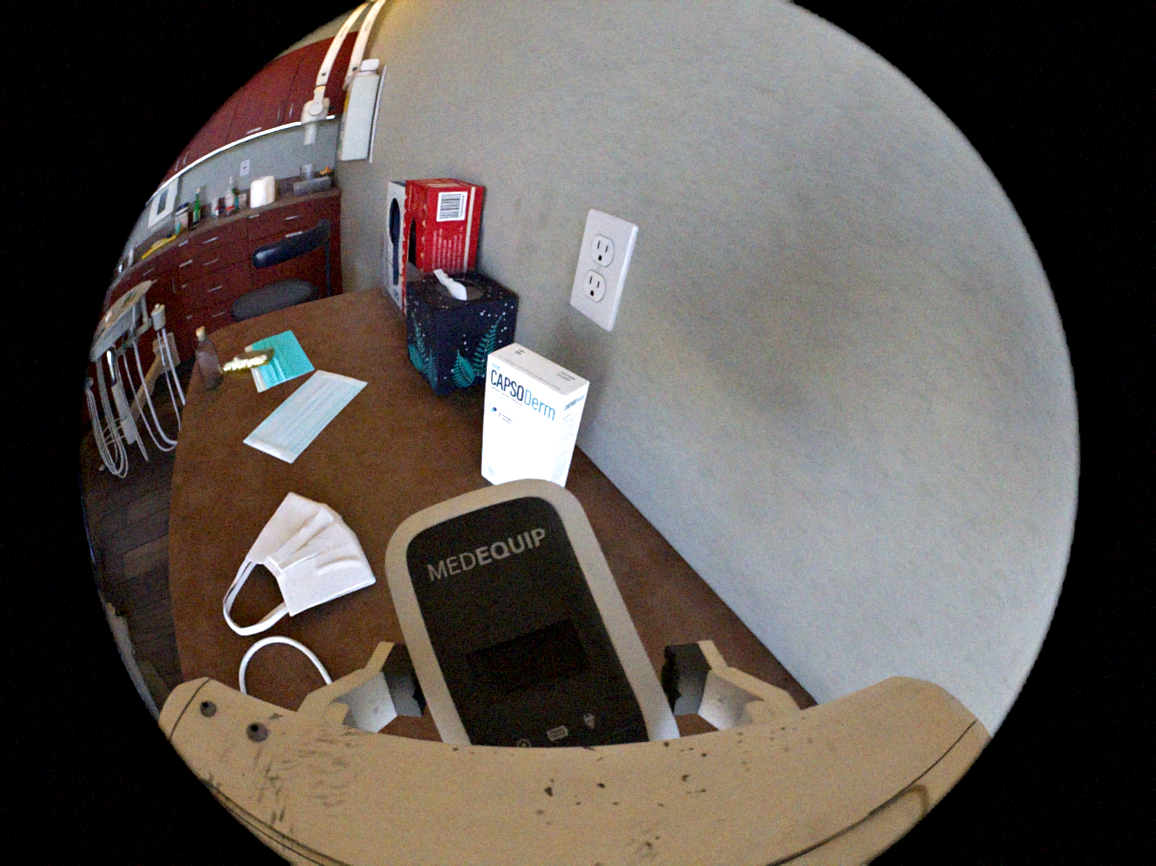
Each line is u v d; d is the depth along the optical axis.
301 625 0.280
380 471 0.426
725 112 0.223
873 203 0.174
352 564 0.325
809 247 0.225
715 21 0.172
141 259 0.981
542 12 0.291
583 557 0.117
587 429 0.495
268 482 0.375
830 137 0.173
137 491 1.042
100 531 0.754
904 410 0.206
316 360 0.554
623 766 0.062
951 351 0.167
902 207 0.159
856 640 0.267
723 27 0.172
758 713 0.081
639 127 0.290
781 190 0.222
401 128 0.758
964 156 0.091
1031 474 0.128
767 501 0.318
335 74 1.225
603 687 0.100
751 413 0.309
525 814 0.050
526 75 0.367
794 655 0.326
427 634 0.102
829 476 0.266
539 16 0.299
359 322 0.658
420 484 0.425
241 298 1.193
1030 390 0.120
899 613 0.231
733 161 0.240
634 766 0.062
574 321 0.454
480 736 0.091
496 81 0.416
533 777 0.059
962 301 0.150
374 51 0.910
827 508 0.273
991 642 0.154
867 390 0.225
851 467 0.249
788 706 0.082
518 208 0.473
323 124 1.636
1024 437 0.131
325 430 0.452
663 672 0.119
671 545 0.432
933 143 0.110
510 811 0.051
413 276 0.641
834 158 0.180
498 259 0.548
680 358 0.351
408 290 0.515
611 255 0.368
